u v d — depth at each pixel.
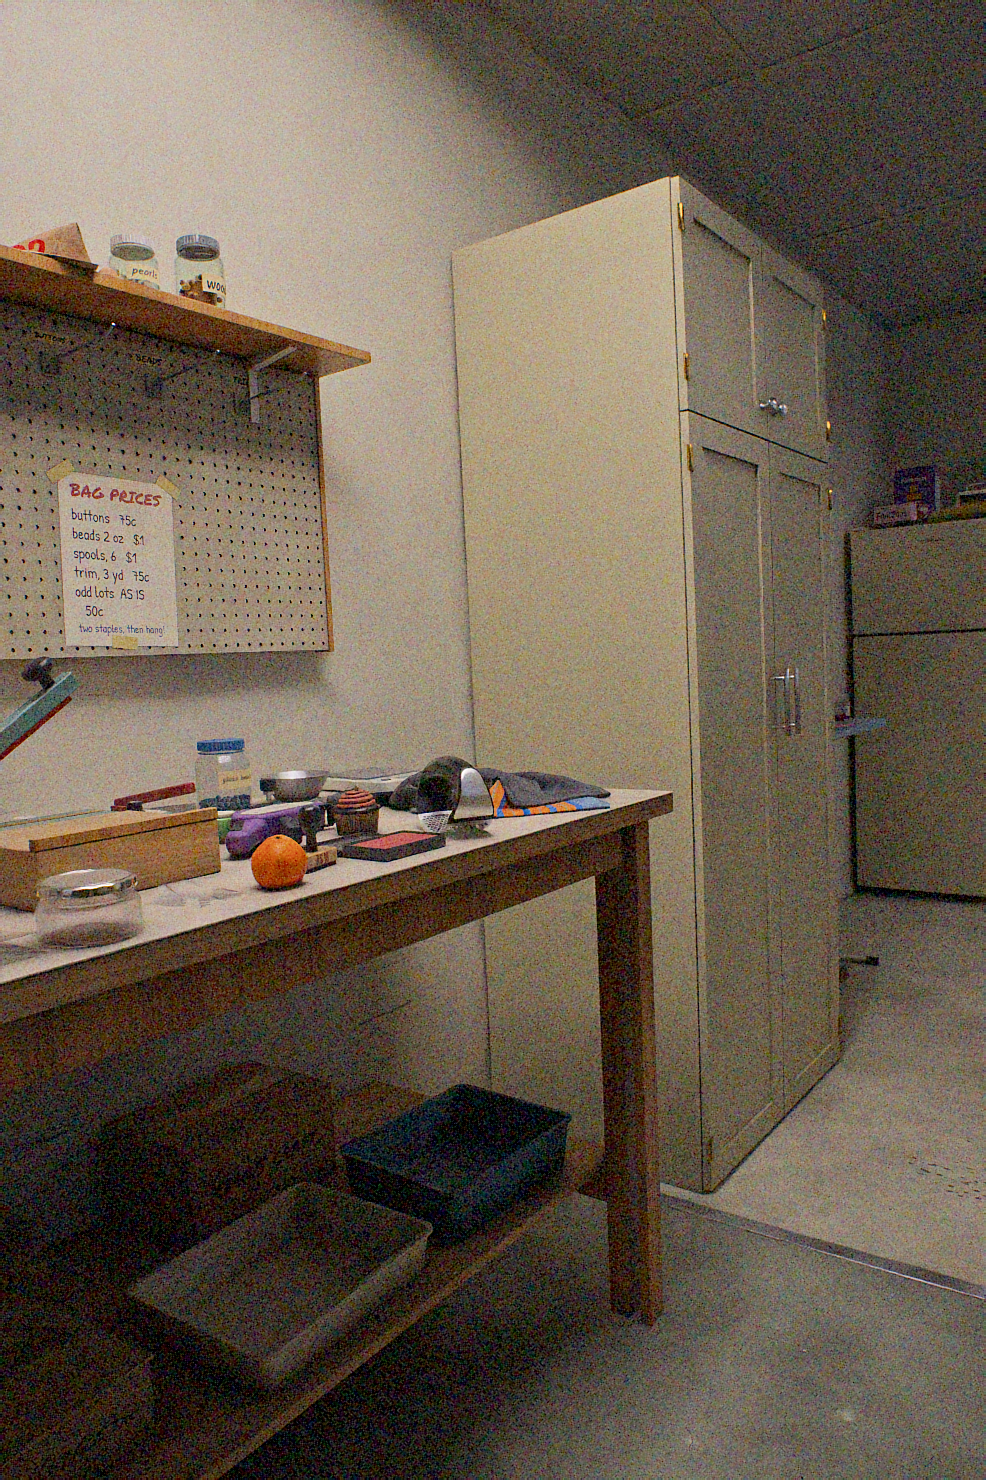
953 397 4.799
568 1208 2.075
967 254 4.003
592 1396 1.529
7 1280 1.264
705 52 2.565
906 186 3.378
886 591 4.373
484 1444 1.441
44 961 0.816
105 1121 1.610
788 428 2.385
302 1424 1.495
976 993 3.211
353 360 1.815
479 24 2.351
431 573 2.239
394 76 2.120
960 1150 2.220
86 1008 0.879
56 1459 1.011
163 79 1.667
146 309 1.502
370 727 2.091
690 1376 1.561
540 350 2.144
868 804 4.506
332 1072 2.014
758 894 2.285
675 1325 1.687
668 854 2.076
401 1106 1.957
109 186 1.593
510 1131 1.760
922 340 4.855
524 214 2.506
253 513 1.790
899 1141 2.279
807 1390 1.514
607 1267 1.863
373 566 2.092
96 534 1.544
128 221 1.622
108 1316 1.334
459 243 2.303
